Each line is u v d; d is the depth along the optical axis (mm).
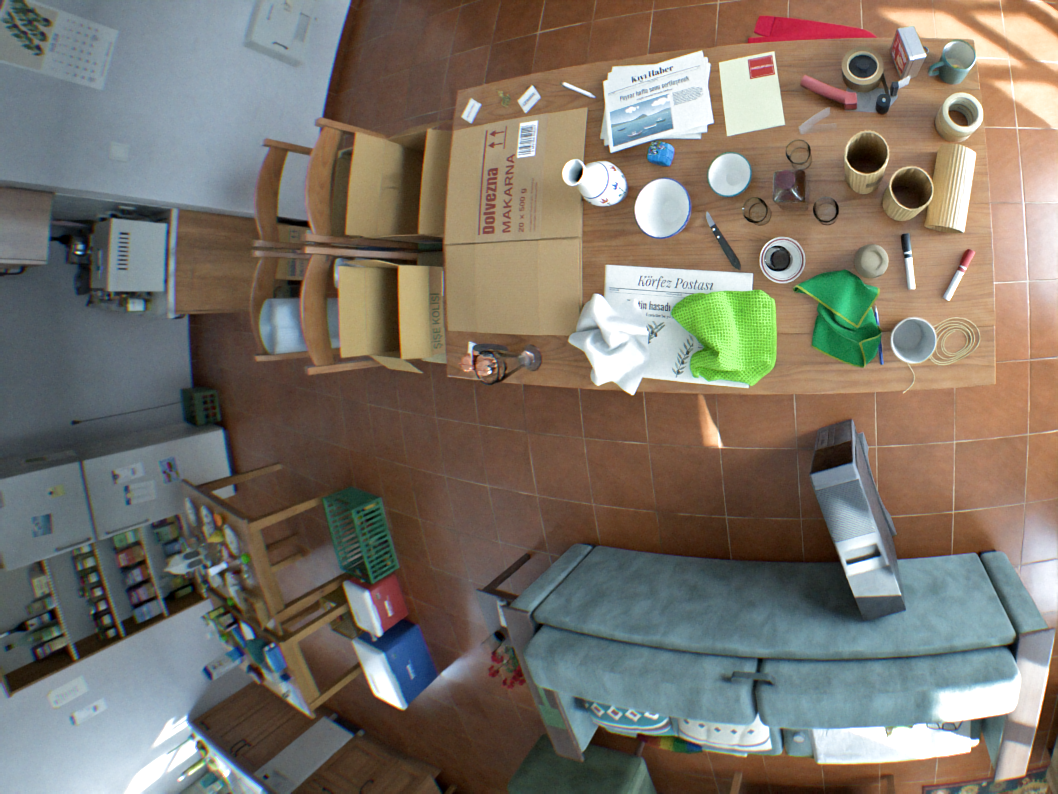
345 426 1798
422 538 1768
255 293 946
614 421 1819
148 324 1379
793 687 1081
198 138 1012
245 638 960
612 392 1826
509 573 1587
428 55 1914
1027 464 1813
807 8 1915
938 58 1134
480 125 1114
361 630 1644
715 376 1074
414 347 1084
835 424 1792
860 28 1910
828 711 1044
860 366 1090
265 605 1009
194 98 959
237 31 1127
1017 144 1884
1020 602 1357
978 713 1042
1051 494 1805
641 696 1041
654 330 1096
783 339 1097
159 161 820
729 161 1097
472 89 1132
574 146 1109
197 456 1441
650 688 1044
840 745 1323
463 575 1760
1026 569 1784
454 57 1912
